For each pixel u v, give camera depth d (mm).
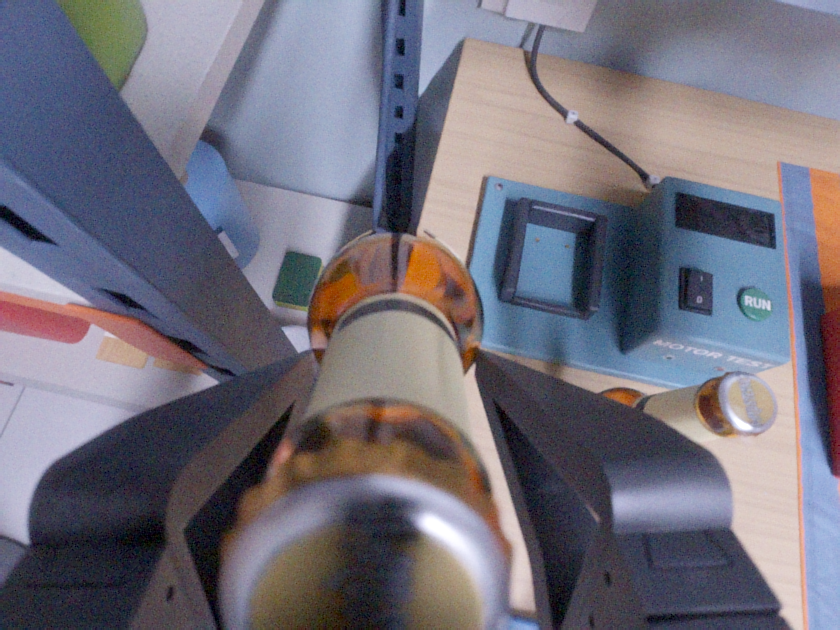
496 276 428
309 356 139
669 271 367
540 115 510
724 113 528
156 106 206
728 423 178
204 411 91
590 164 493
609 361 408
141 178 124
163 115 204
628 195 483
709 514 72
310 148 819
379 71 635
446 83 631
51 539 66
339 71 649
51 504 66
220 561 96
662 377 406
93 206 110
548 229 448
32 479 1176
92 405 1244
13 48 82
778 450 406
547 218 433
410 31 516
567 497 110
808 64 503
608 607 72
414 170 816
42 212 102
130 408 1142
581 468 80
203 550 97
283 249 878
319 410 53
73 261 130
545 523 105
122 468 69
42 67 89
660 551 69
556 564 99
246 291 210
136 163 121
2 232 119
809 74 513
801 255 472
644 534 72
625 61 547
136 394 776
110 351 787
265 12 586
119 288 145
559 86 526
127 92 207
